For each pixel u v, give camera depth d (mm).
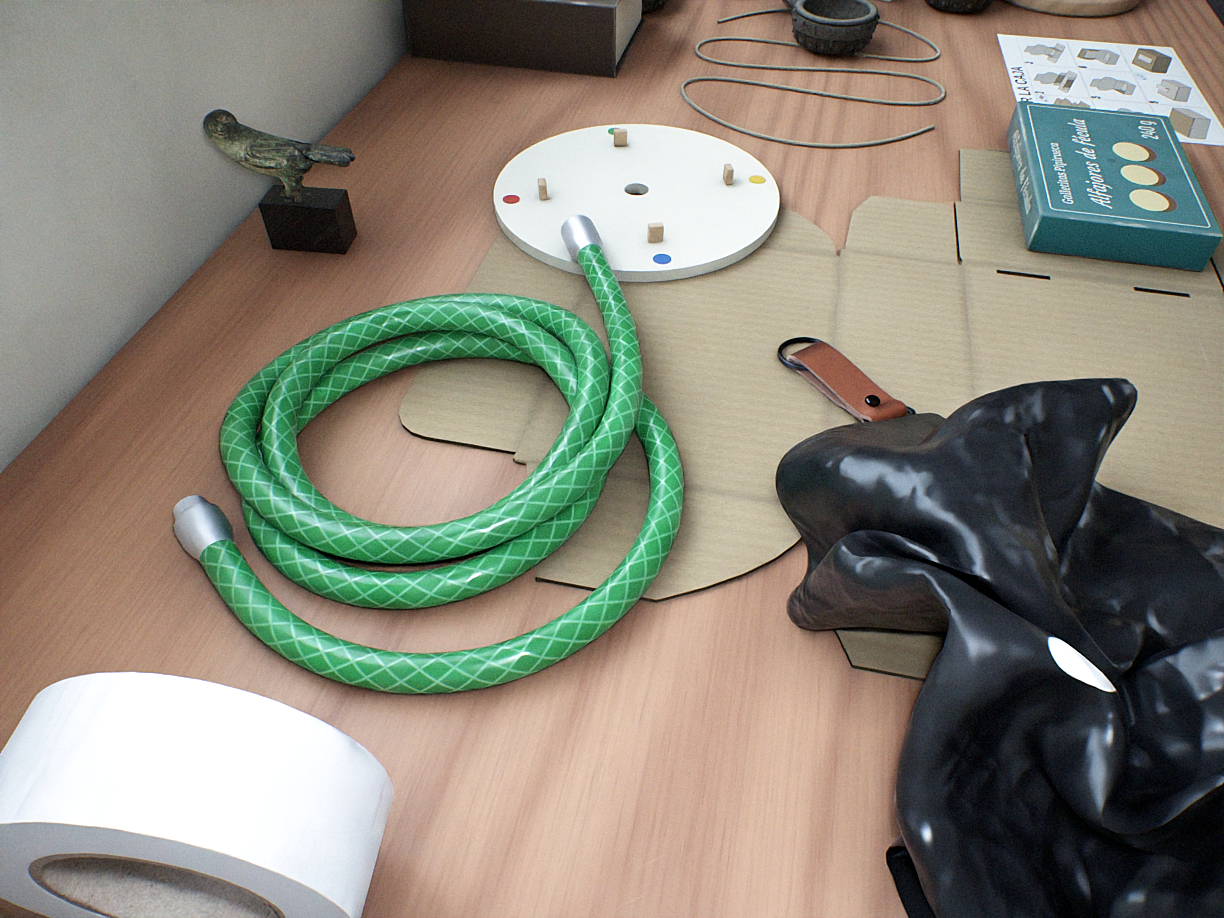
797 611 370
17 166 435
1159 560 390
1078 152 620
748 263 570
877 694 361
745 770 338
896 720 353
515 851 316
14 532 415
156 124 525
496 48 775
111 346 518
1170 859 275
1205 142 698
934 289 552
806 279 559
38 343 465
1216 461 451
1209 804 251
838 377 481
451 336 489
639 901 305
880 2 907
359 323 470
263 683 361
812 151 683
